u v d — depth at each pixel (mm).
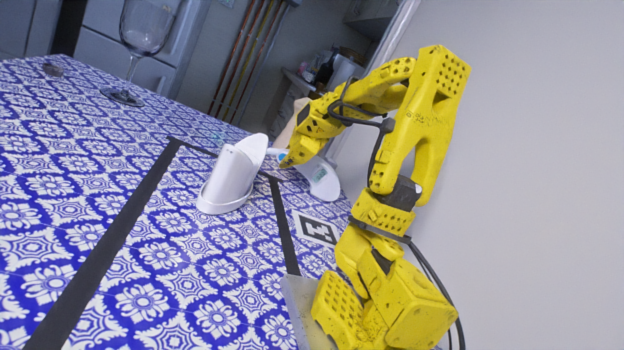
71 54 2484
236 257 324
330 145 785
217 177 355
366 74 741
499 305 310
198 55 2653
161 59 2054
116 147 408
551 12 380
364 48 2882
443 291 299
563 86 333
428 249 418
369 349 251
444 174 441
